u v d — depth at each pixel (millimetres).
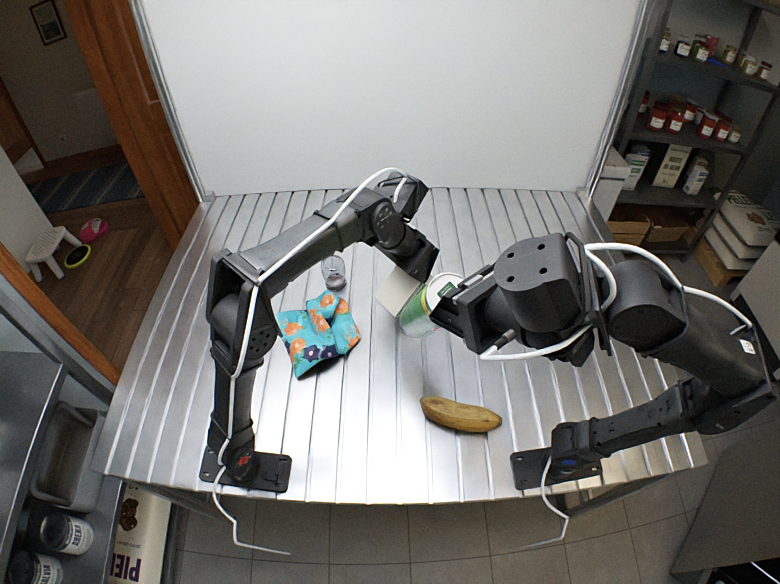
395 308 828
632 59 848
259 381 814
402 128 1091
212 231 1144
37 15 2114
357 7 814
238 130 1074
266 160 1163
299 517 1332
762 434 1120
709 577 859
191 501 1024
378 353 860
